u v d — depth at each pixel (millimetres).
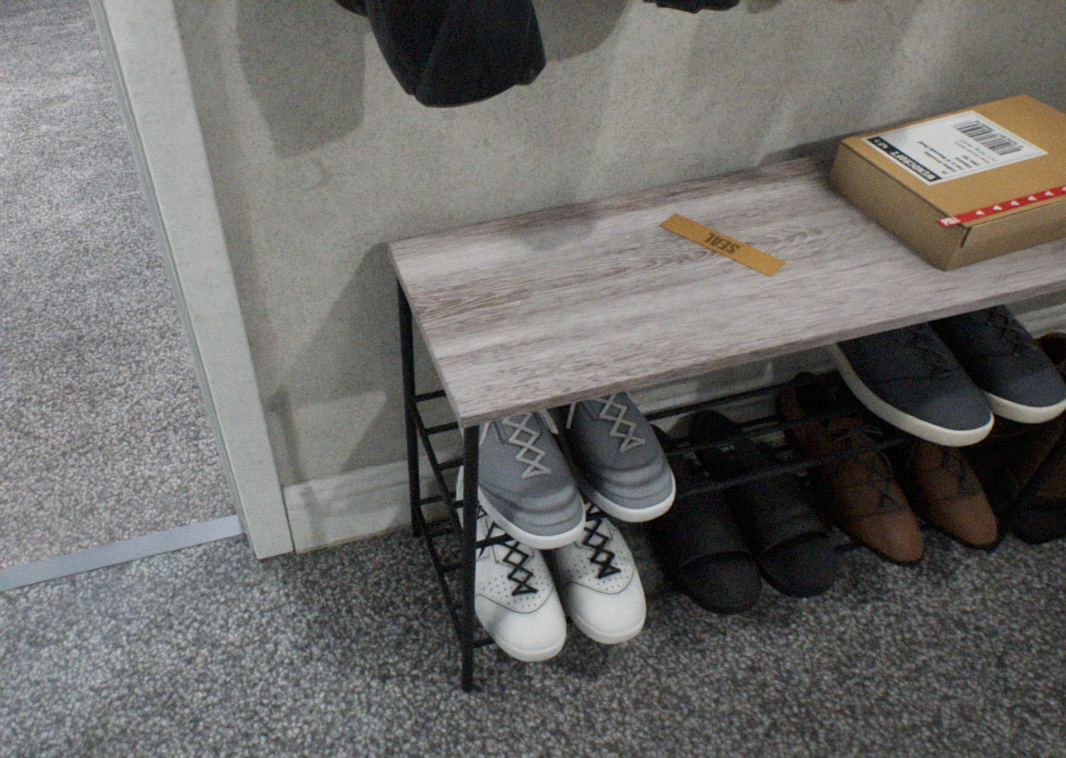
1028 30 1032
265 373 1115
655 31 920
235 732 1158
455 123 938
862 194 955
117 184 2199
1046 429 1232
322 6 822
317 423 1199
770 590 1246
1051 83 1095
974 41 1024
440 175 977
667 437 1307
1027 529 1279
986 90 1078
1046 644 1158
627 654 1194
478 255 957
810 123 1049
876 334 1049
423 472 1294
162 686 1213
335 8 826
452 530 1251
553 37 898
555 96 944
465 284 922
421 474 1294
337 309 1072
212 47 824
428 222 1017
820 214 963
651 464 957
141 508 1443
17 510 1460
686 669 1172
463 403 798
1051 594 1209
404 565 1324
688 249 936
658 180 1054
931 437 999
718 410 1362
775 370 1357
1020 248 888
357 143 927
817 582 1125
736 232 951
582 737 1118
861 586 1240
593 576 1097
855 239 926
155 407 1612
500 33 627
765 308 859
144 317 1805
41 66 2756
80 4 3119
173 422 1580
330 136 914
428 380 1193
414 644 1229
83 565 1367
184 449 1530
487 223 999
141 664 1239
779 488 1172
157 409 1607
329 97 885
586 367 819
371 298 1073
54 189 2205
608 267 924
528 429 972
